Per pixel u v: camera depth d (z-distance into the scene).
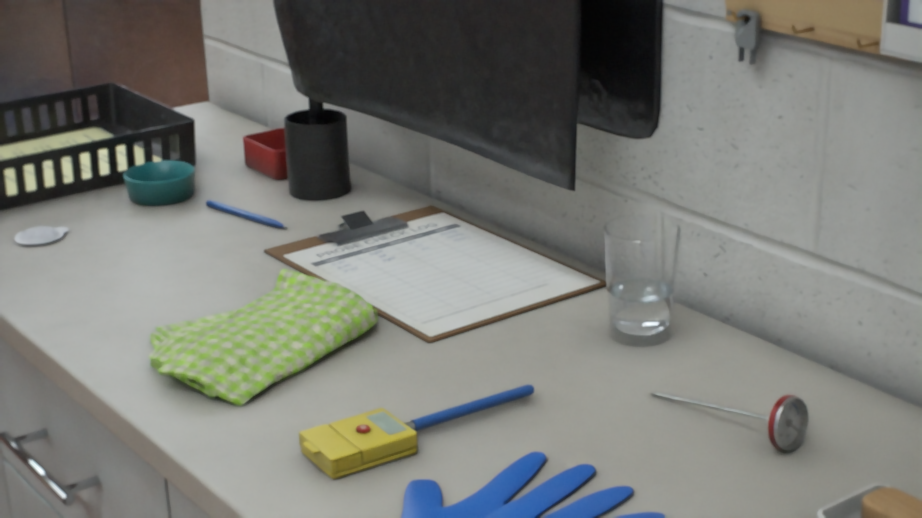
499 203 1.787
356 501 1.202
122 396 1.384
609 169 1.612
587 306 1.550
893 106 1.292
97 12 3.263
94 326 1.532
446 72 1.618
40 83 3.232
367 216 1.767
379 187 1.914
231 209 1.829
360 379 1.405
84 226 1.806
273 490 1.221
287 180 1.948
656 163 1.550
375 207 1.844
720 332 1.484
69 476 1.577
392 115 1.708
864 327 1.378
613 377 1.397
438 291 1.586
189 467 1.260
